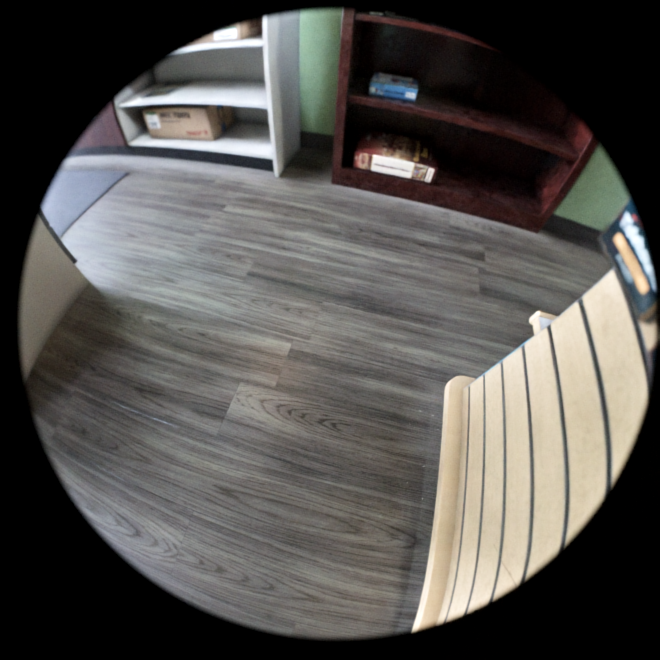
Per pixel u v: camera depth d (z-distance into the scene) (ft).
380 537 2.115
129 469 2.218
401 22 2.565
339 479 2.340
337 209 4.305
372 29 3.409
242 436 2.471
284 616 1.746
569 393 1.187
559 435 1.175
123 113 4.158
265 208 4.208
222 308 3.187
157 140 4.597
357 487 2.314
